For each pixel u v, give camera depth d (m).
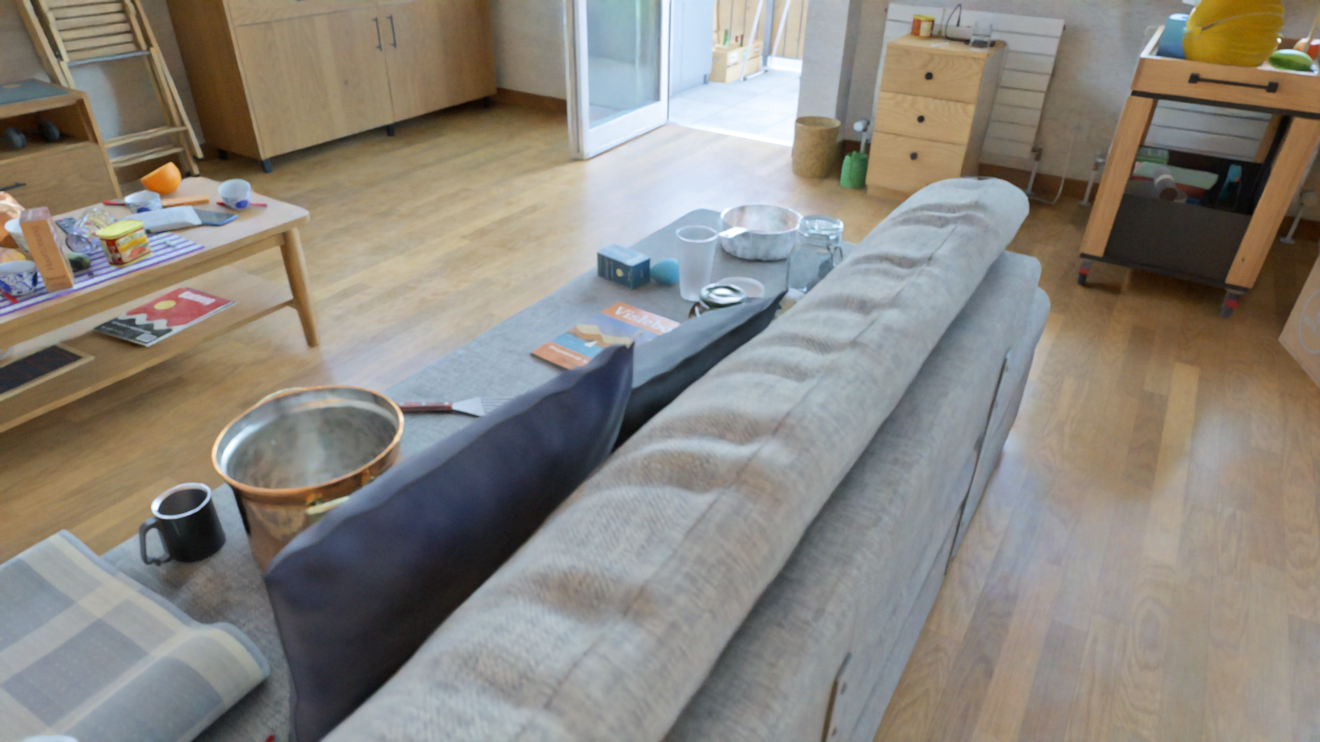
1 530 1.774
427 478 0.717
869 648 0.944
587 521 0.680
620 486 0.727
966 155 3.380
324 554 0.639
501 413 0.795
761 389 0.826
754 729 0.635
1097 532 1.823
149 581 1.089
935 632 1.576
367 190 3.649
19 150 3.026
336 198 3.556
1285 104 2.376
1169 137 3.339
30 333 1.803
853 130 4.126
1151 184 2.871
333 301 2.723
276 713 0.924
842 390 0.816
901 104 3.398
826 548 0.805
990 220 1.254
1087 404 2.263
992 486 1.954
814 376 0.850
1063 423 2.183
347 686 0.754
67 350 2.101
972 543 1.787
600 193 3.663
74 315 1.869
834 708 0.803
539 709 0.514
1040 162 3.725
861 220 3.429
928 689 1.466
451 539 0.727
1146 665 1.518
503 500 0.769
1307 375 2.414
